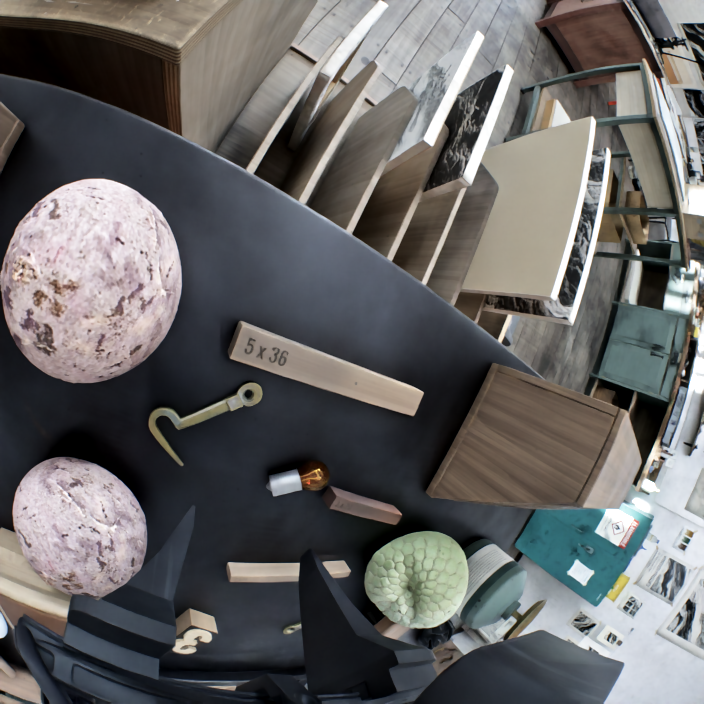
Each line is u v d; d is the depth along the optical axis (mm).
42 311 77
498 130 1374
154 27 106
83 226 81
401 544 269
